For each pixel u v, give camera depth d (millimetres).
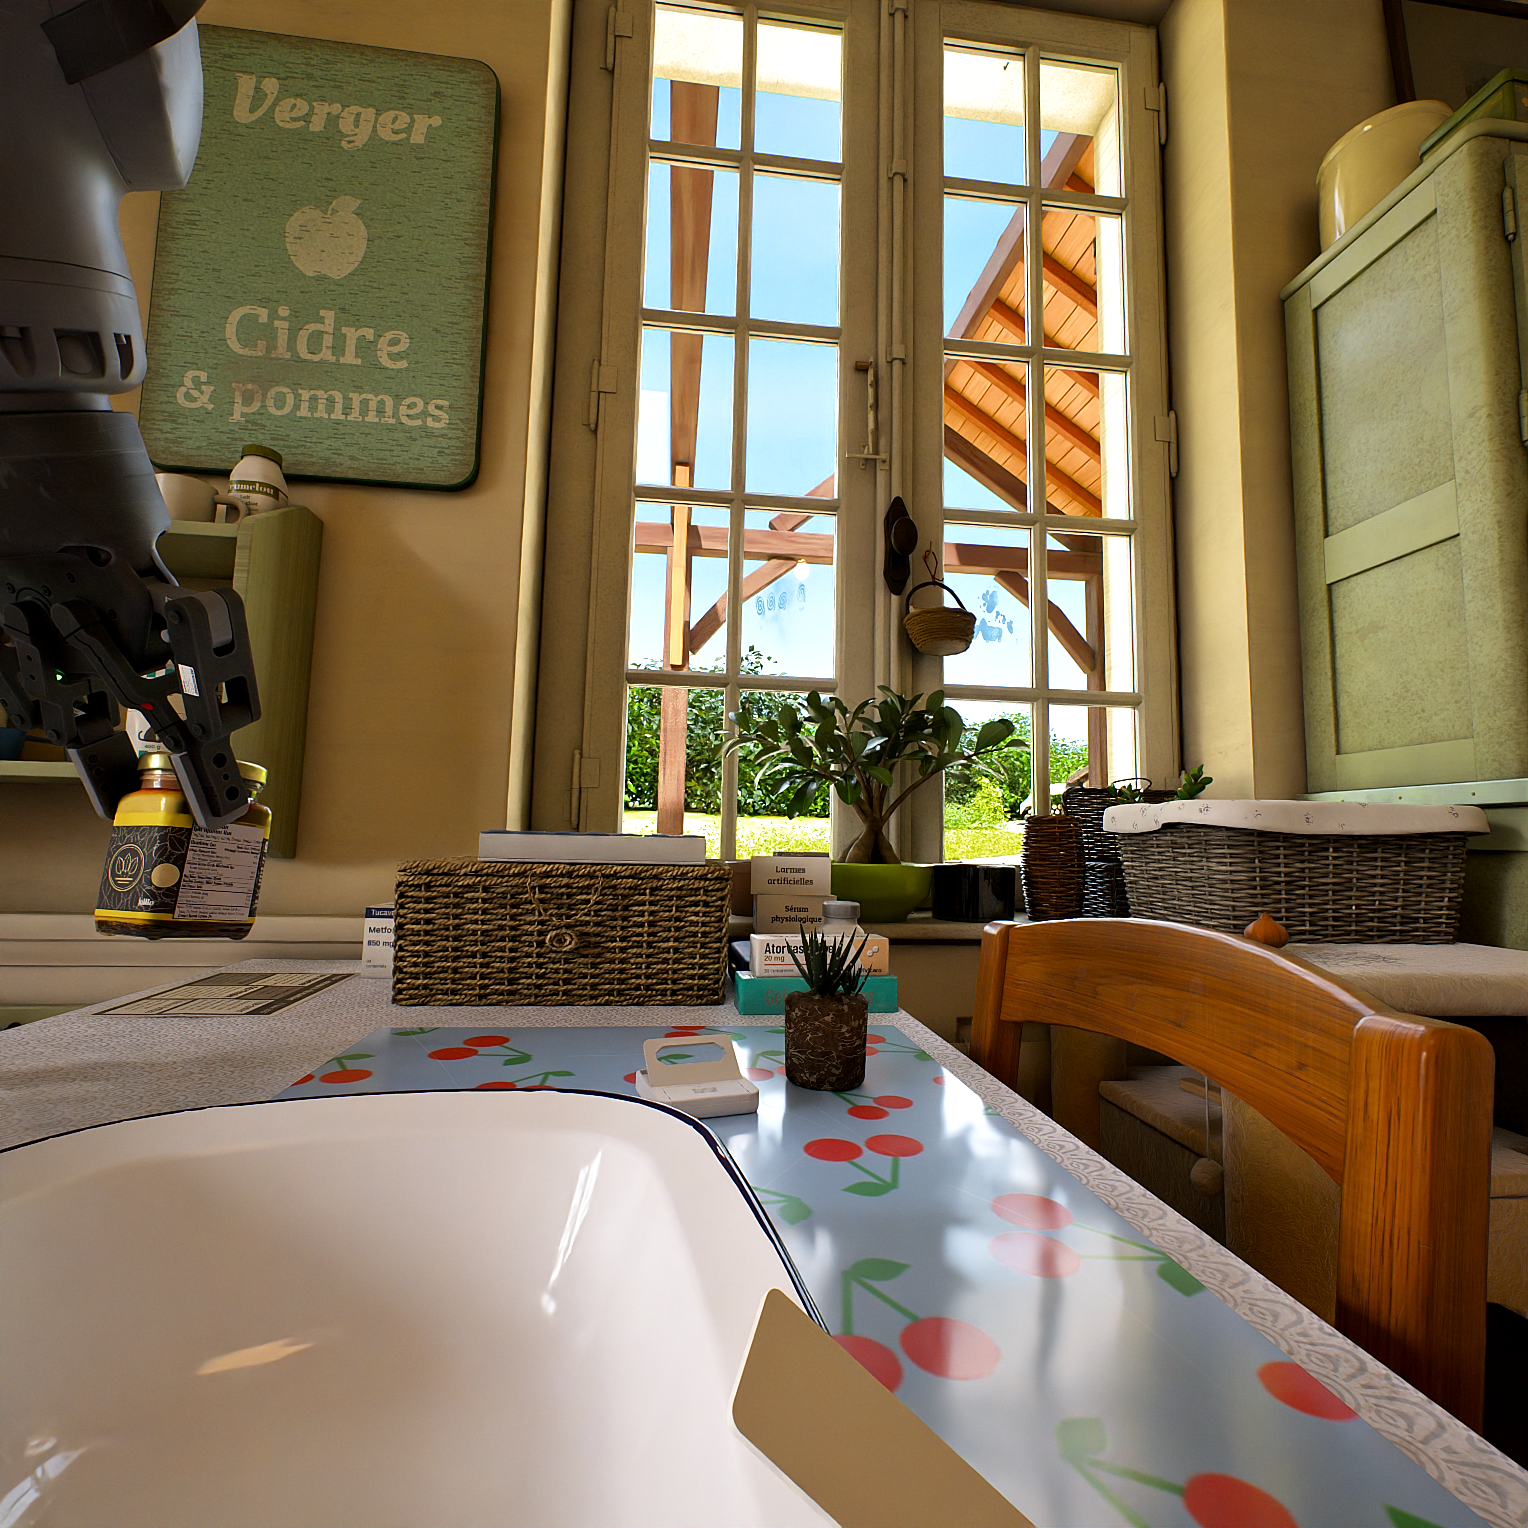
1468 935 917
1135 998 509
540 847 767
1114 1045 928
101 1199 218
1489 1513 185
